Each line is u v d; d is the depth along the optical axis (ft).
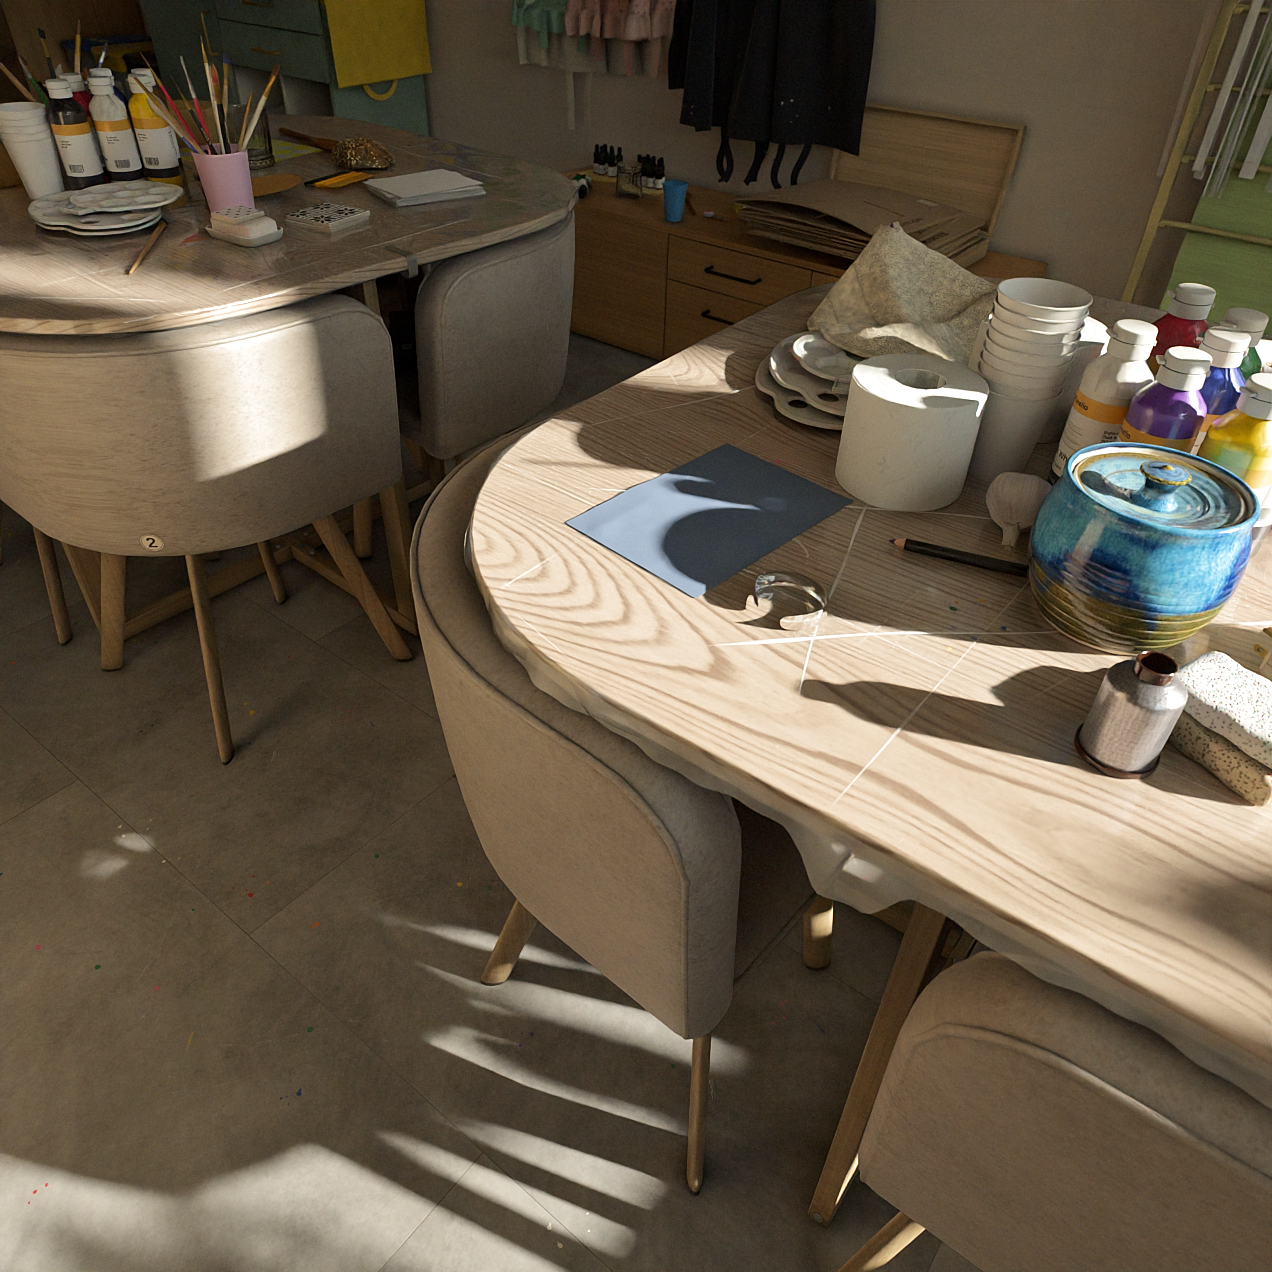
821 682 2.127
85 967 4.225
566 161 10.982
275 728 5.426
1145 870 1.742
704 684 2.111
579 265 9.722
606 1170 3.621
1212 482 2.174
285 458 4.349
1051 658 2.216
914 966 2.425
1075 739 1.989
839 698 2.087
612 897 2.367
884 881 4.708
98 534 4.332
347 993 4.162
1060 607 2.206
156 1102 3.774
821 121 8.788
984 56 7.864
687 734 1.986
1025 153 8.021
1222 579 2.037
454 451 5.235
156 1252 3.367
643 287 9.354
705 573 2.444
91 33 14.161
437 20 11.152
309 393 4.270
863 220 7.552
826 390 3.217
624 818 2.113
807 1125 3.773
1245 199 6.925
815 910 4.021
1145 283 7.934
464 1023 4.068
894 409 2.548
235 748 5.295
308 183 5.282
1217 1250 1.576
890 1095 1.995
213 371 3.922
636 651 2.194
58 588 5.849
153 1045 3.955
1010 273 8.028
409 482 7.646
